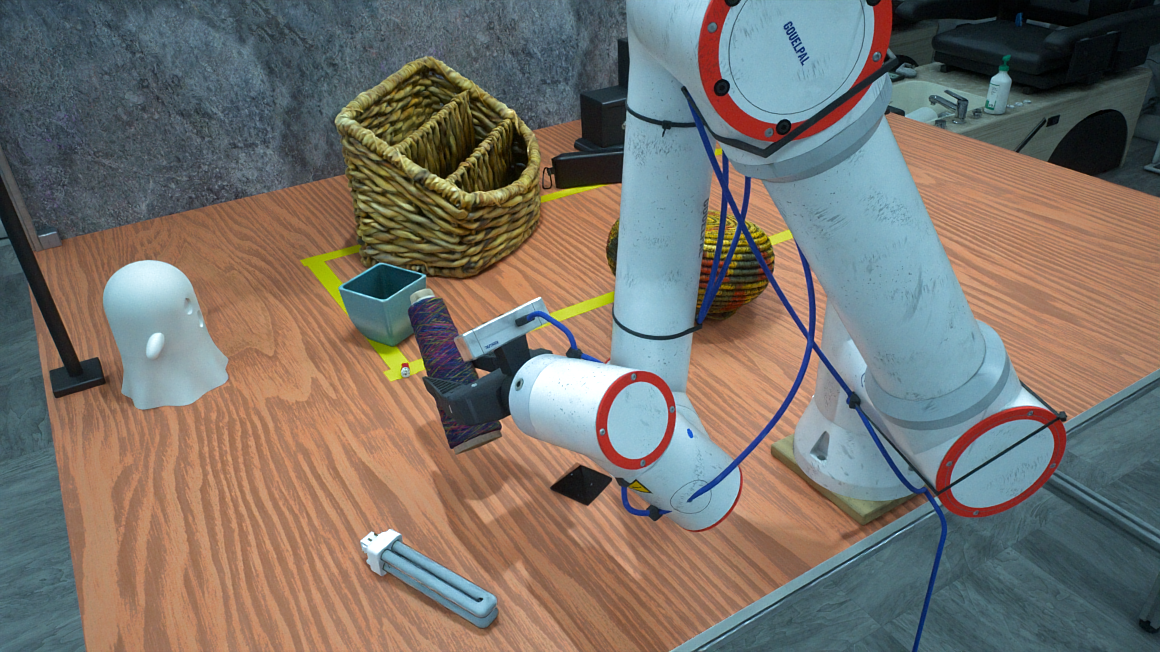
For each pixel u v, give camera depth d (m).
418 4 1.707
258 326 1.276
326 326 1.269
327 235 1.533
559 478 0.964
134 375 1.101
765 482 0.957
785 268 1.375
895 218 0.589
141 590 0.855
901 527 0.917
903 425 0.715
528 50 1.878
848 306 0.647
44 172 1.491
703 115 0.565
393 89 1.422
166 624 0.819
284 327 1.271
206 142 1.609
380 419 1.076
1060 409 1.050
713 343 1.198
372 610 0.825
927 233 0.615
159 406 1.113
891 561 1.974
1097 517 1.809
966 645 1.779
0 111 1.420
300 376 1.162
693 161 0.695
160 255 1.486
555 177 1.669
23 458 2.388
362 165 1.308
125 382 1.127
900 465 0.894
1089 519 2.067
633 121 0.694
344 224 1.570
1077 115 3.488
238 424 1.077
